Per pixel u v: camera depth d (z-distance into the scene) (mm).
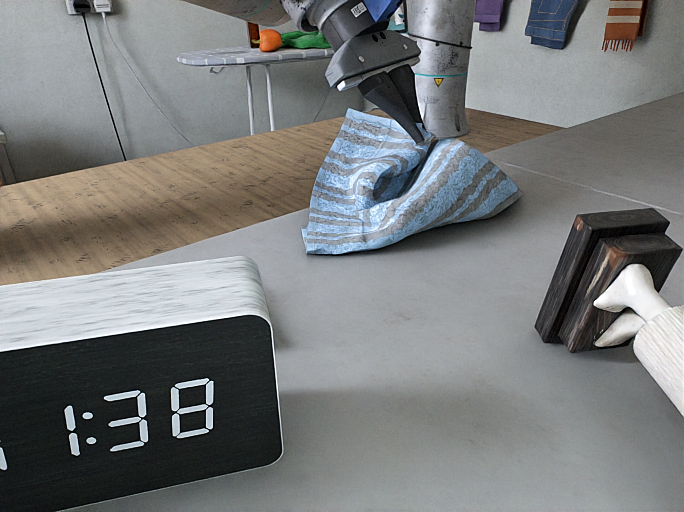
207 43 2075
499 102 2063
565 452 241
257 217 685
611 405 268
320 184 491
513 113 2028
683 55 1519
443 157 461
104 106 1920
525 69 1929
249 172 848
